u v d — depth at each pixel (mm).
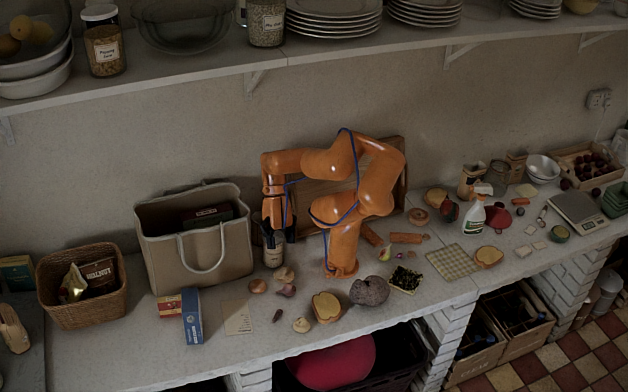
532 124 2184
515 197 2110
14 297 1718
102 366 1527
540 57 1976
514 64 1953
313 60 1285
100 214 1778
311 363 1858
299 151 1660
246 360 1547
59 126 1552
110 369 1519
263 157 1706
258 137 1793
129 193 1765
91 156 1644
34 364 1503
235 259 1734
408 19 1417
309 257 1884
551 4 1460
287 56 1266
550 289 2329
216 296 1751
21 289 1756
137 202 1796
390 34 1376
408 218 2032
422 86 1878
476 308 2386
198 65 1238
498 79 1972
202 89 1630
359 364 1855
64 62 1151
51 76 1120
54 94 1150
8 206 1649
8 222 1682
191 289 1573
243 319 1670
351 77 1767
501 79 1977
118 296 1590
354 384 1793
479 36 1391
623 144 2197
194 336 1570
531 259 1821
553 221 1980
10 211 1661
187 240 1629
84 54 1320
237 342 1600
